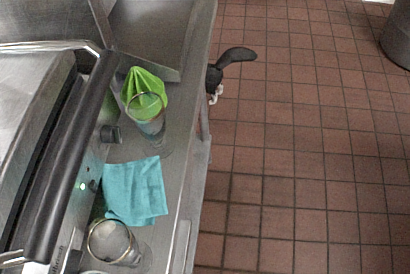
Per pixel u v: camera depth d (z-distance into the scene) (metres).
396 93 1.766
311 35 2.073
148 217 0.530
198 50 0.743
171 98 0.669
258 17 2.205
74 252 0.440
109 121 0.565
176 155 0.595
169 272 0.491
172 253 0.506
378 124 1.659
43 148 0.431
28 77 0.413
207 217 1.460
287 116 1.728
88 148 0.491
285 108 1.758
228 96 1.830
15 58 0.440
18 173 0.363
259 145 1.643
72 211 0.450
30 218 0.396
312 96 1.791
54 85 0.428
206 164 1.359
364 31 2.077
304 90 1.818
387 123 1.658
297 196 1.480
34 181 0.406
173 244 0.511
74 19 0.504
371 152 1.571
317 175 1.529
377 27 2.097
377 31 2.073
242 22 2.184
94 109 0.362
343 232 1.367
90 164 0.502
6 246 0.356
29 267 0.367
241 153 1.626
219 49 2.047
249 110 1.767
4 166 0.340
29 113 0.380
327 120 1.696
